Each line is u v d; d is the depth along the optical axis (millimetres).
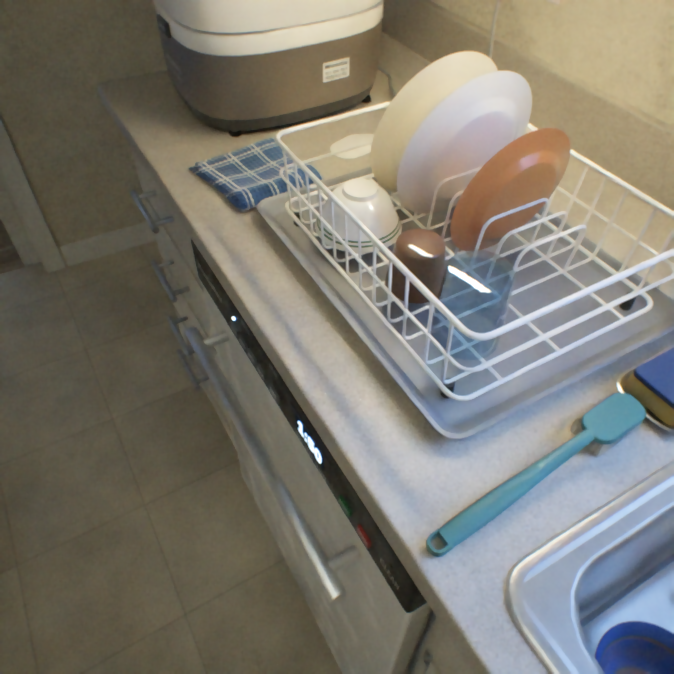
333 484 663
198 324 1255
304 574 1107
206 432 1652
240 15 829
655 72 815
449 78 690
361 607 778
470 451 571
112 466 1575
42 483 1539
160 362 1825
